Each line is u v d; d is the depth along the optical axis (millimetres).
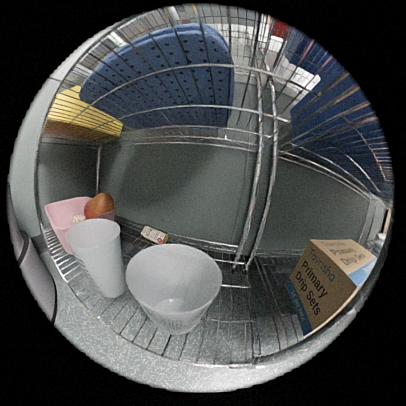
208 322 221
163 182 480
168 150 454
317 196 365
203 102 186
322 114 125
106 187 553
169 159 460
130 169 501
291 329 121
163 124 311
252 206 404
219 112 219
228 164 424
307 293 120
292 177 383
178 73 103
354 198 285
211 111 219
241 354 90
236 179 428
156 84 126
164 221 510
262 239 446
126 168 505
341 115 51
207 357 92
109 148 510
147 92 145
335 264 85
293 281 189
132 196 522
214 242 464
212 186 448
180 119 275
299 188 382
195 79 118
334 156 191
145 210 520
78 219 325
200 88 141
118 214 562
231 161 420
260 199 423
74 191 409
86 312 102
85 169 467
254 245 430
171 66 87
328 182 339
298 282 168
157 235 383
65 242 154
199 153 436
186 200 475
